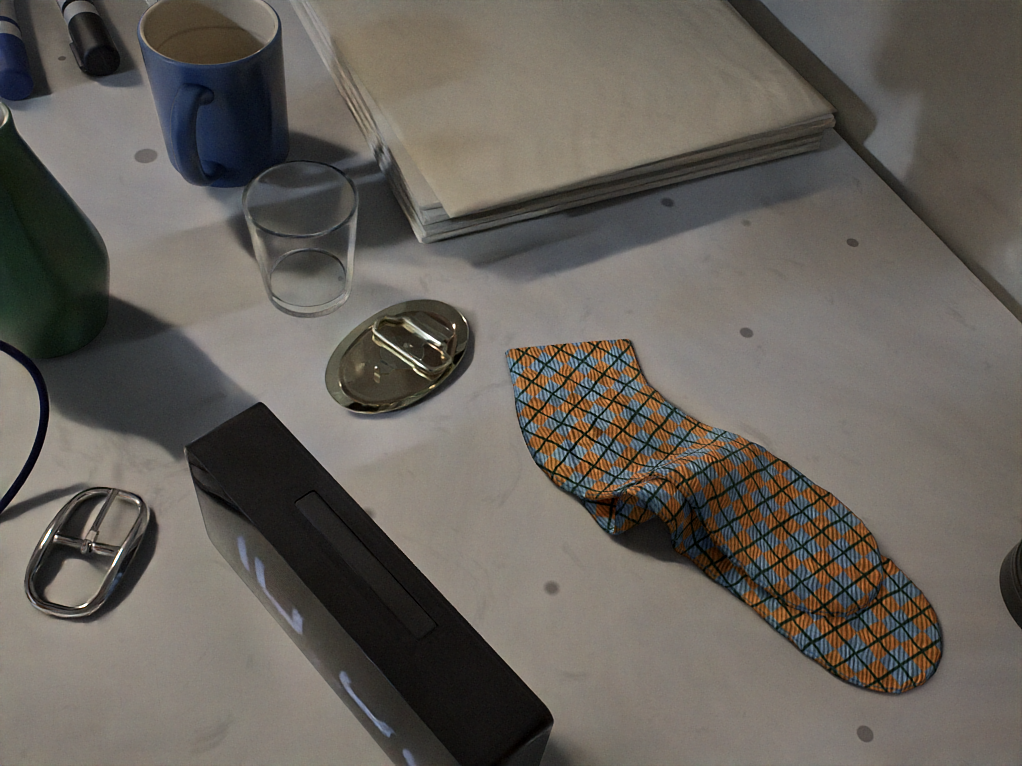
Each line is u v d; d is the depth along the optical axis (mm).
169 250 625
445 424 563
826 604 507
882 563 528
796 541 528
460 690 384
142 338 581
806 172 723
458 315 608
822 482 561
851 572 519
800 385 602
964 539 546
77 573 491
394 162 643
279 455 440
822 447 576
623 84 708
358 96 700
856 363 617
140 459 533
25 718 447
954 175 691
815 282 656
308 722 457
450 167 639
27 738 442
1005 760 474
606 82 707
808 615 507
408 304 610
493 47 721
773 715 477
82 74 721
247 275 618
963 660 503
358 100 698
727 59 737
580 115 682
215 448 439
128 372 566
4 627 471
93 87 713
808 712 480
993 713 487
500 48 721
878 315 643
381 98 675
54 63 725
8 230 496
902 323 640
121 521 510
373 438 553
